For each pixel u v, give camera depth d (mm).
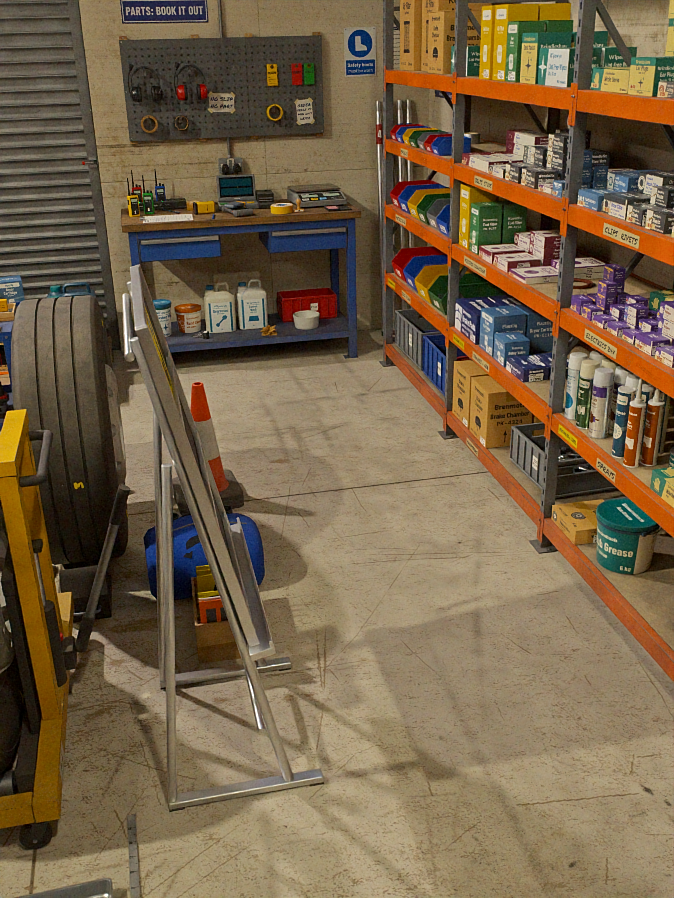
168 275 6005
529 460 3907
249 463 4468
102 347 3276
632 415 2928
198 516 2143
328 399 5232
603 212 2963
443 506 4019
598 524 3243
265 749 2672
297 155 5884
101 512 3205
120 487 2615
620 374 3141
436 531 3819
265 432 4815
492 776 2555
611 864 2278
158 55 5439
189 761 2634
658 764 2583
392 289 5397
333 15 5604
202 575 3096
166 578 2193
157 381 1966
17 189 5681
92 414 3101
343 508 4022
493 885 2229
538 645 3095
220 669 2976
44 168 5667
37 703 2567
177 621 3269
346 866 2289
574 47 3235
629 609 3031
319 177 5968
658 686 2889
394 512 3978
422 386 5018
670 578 3197
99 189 5759
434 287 4805
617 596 3102
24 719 2633
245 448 4633
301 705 2844
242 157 5815
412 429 4809
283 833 2388
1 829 2421
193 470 2065
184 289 6064
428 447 4595
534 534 3778
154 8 5375
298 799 2494
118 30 5383
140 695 2904
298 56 5609
